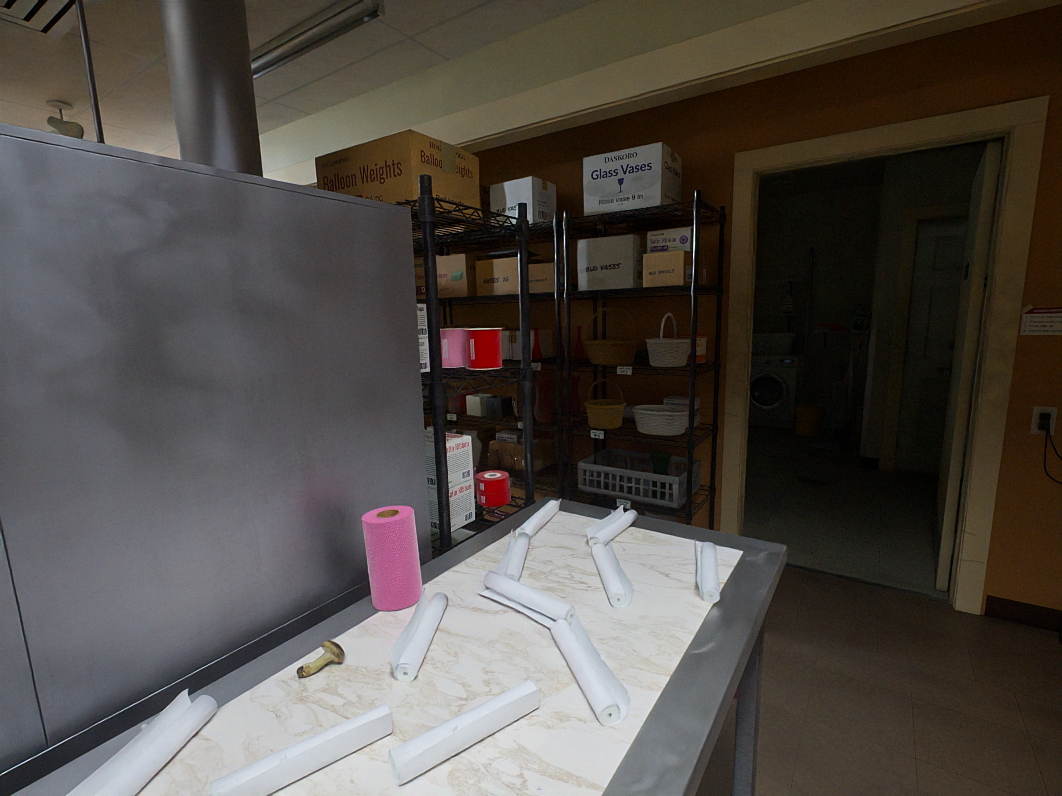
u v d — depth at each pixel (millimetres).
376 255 901
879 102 2233
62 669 585
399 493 986
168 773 542
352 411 884
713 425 2762
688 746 564
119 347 607
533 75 2444
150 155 618
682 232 2360
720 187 2639
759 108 2488
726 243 2664
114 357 604
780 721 1737
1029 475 2149
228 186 693
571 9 2276
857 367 5991
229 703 640
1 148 515
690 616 800
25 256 535
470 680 670
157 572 657
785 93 2419
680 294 2836
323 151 3360
